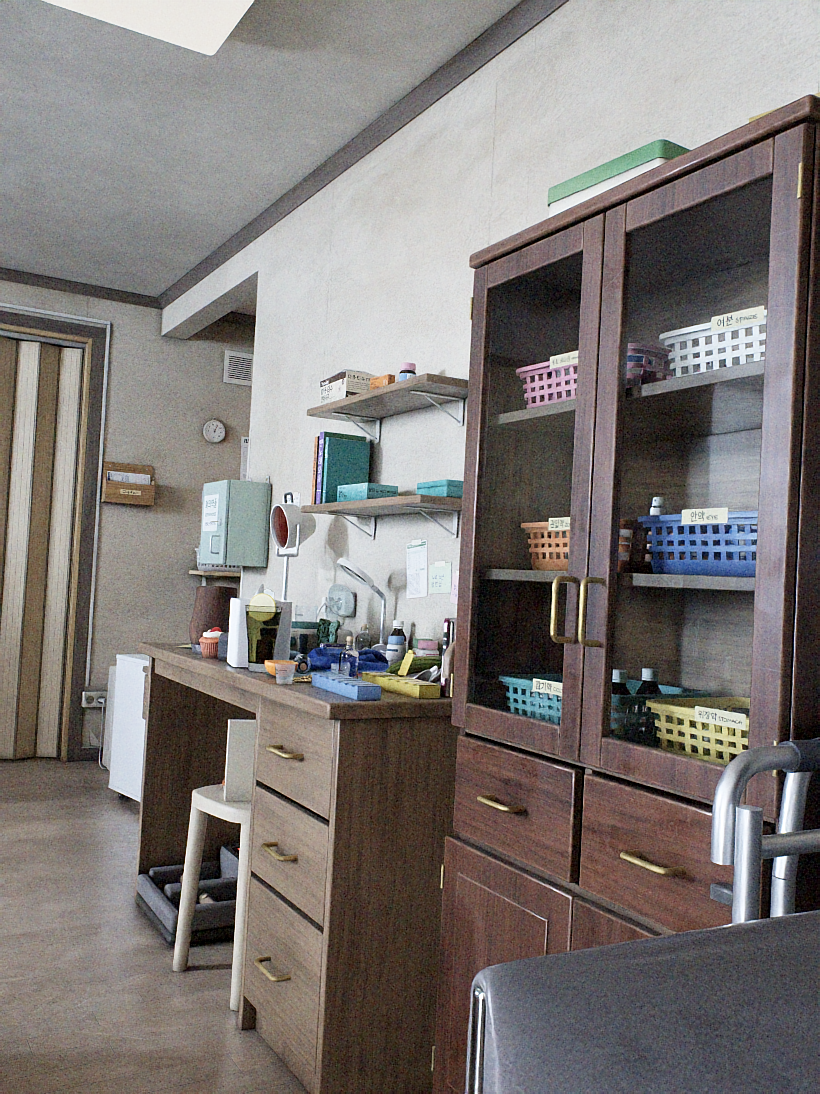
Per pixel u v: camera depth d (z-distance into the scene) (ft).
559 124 7.097
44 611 15.597
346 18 7.729
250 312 16.655
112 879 9.828
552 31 7.239
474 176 8.055
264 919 6.510
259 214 12.056
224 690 7.563
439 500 7.426
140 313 16.016
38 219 12.662
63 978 7.455
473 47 7.979
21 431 15.367
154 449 16.135
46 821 11.876
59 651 15.604
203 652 8.037
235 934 7.105
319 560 10.252
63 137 10.174
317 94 8.970
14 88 9.177
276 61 8.432
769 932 2.335
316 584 10.282
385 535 9.024
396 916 5.914
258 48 8.239
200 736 9.496
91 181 11.303
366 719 5.808
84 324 15.574
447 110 8.498
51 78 8.947
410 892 5.963
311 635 8.764
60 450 15.676
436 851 6.055
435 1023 6.054
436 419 8.353
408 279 8.929
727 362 4.452
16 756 15.273
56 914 8.786
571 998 2.005
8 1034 6.545
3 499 15.263
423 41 7.999
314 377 10.642
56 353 15.661
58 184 11.449
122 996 7.195
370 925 5.826
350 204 10.101
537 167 7.299
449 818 6.102
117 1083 5.997
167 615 16.250
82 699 15.497
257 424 12.068
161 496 16.194
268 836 6.536
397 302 9.087
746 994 2.137
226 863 9.338
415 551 8.517
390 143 9.399
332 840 5.707
